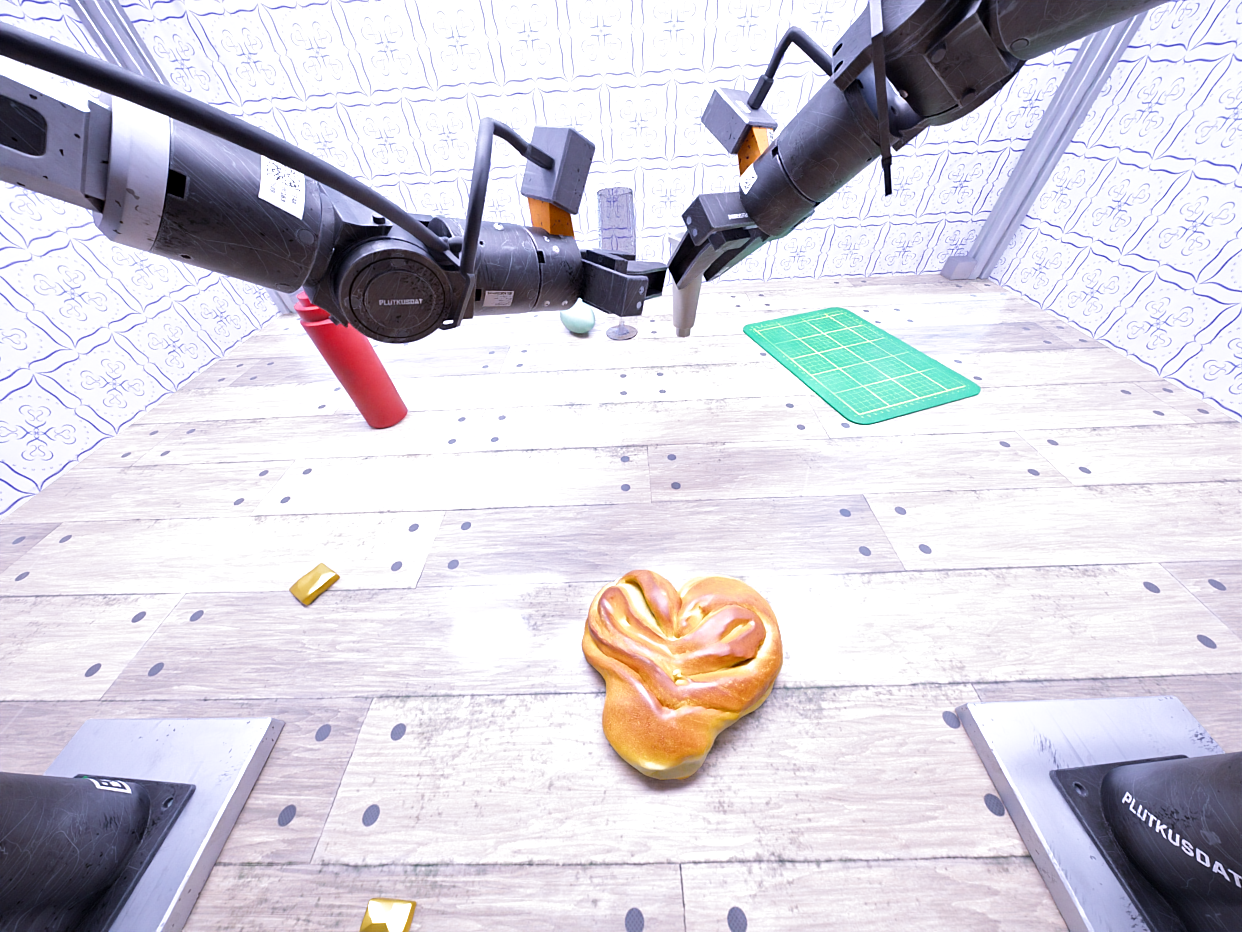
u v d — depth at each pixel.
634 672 0.266
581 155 0.242
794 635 0.315
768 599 0.338
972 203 0.727
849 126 0.230
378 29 0.561
